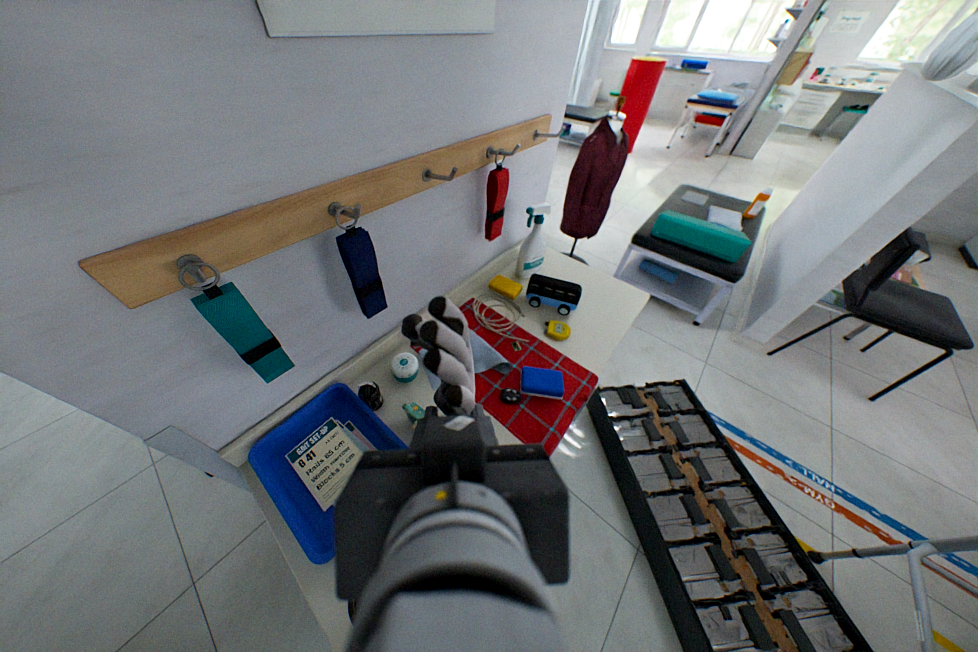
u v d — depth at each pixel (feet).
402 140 1.777
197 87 1.056
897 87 6.403
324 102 1.375
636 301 3.240
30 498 4.016
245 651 3.113
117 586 3.434
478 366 2.571
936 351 6.267
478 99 2.067
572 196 6.198
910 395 5.497
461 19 1.663
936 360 4.621
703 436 4.413
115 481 4.184
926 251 6.099
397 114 1.672
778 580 3.262
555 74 2.587
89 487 4.124
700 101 13.924
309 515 1.791
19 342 1.036
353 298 2.100
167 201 1.142
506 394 2.356
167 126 1.048
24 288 0.986
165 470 4.298
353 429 2.155
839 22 16.122
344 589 0.430
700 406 4.686
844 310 6.362
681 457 4.187
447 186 2.259
